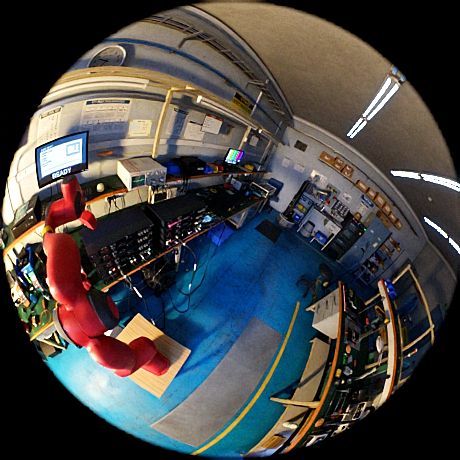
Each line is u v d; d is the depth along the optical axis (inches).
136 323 24.72
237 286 71.19
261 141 105.83
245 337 50.50
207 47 19.69
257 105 66.02
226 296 64.42
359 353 23.83
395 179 68.83
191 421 12.70
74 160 16.73
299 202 154.45
